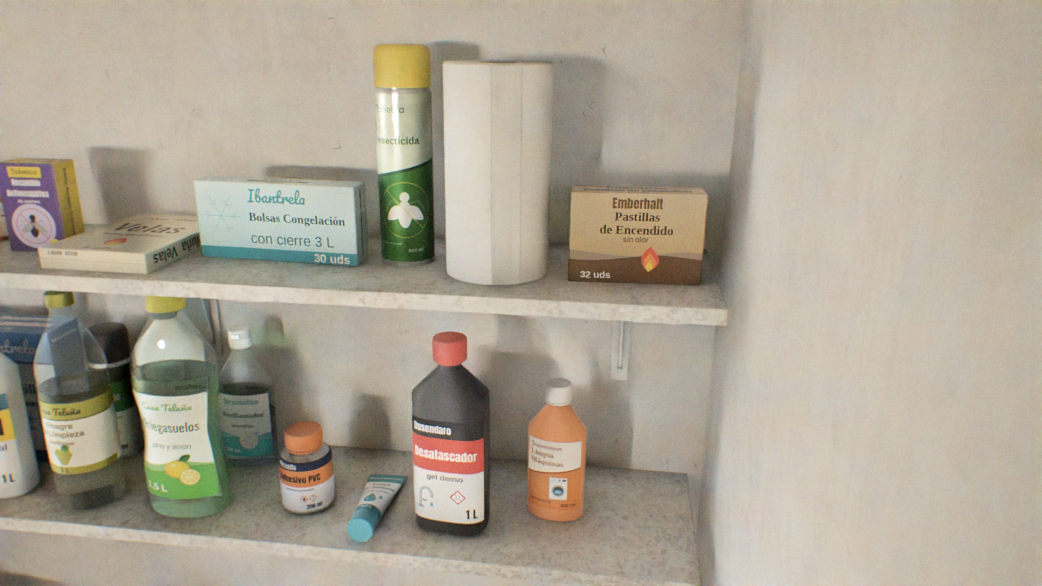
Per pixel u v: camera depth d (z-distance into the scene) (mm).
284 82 1021
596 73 961
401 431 1151
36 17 1043
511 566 906
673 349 1053
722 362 950
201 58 1027
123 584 1317
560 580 902
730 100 947
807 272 550
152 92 1051
